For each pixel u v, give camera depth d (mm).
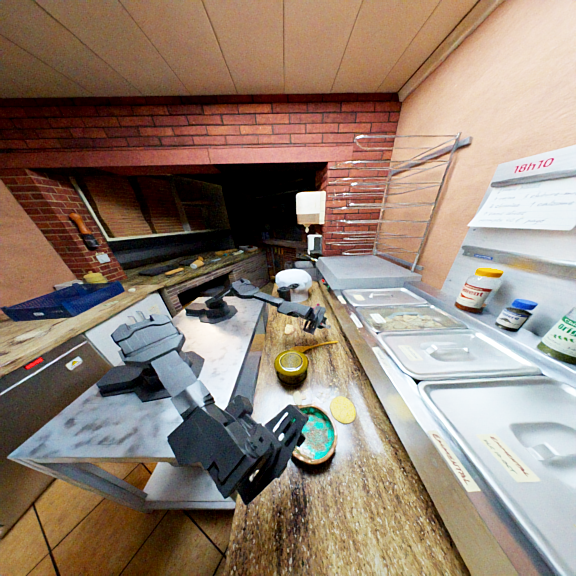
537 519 211
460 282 709
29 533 721
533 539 196
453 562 279
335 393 551
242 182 2810
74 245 1326
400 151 1021
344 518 322
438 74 752
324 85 896
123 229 1655
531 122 483
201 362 660
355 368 640
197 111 973
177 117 985
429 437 300
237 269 2495
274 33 638
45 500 805
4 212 1110
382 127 1036
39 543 697
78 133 1004
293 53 718
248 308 1065
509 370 407
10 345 790
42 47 665
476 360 442
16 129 993
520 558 193
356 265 1114
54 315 994
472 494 238
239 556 289
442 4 564
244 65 767
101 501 799
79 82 835
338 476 375
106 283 1322
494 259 579
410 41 681
